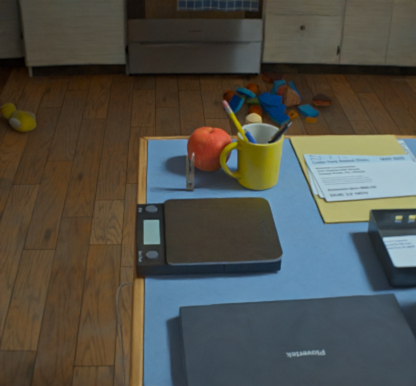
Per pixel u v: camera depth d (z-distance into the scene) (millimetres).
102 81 3818
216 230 1033
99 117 3431
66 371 1994
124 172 2979
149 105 3557
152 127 3345
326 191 1169
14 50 3841
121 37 3679
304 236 1074
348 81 3896
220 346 837
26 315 2196
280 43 3751
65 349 2072
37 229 2607
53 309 2226
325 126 3395
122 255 2484
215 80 3852
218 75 3913
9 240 2542
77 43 3681
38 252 2485
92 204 2762
